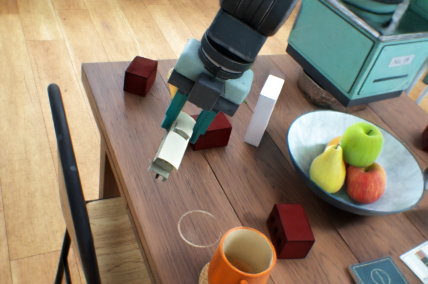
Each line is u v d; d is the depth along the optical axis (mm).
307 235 689
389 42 884
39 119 1889
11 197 1564
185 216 730
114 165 816
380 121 1078
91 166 1754
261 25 464
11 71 2090
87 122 1940
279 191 821
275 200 802
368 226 803
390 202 805
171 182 779
